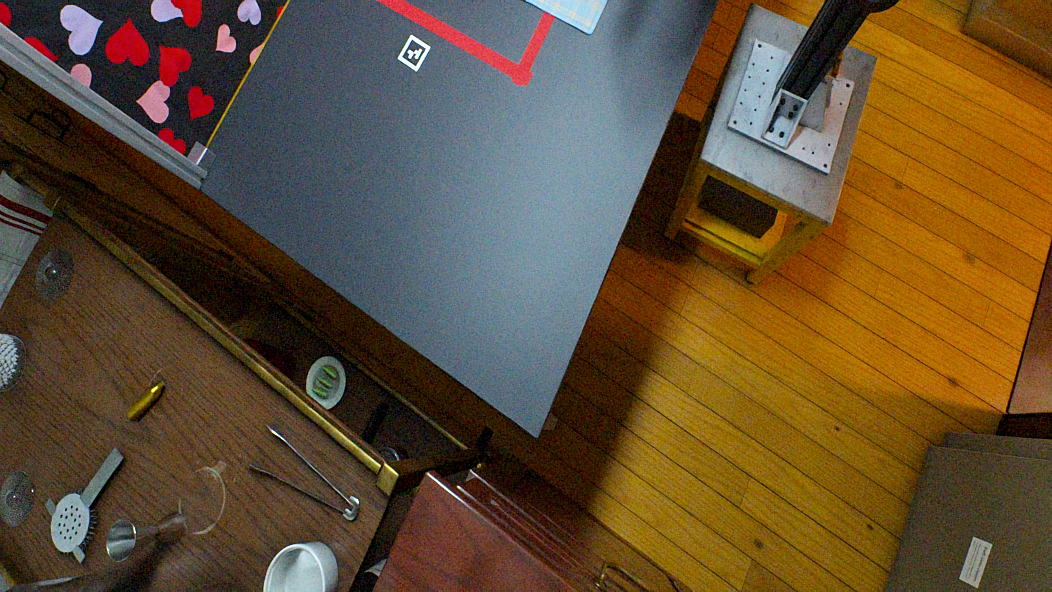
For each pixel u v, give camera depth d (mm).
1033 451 1126
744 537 1377
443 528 605
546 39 858
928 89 1579
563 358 752
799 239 1161
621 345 1505
